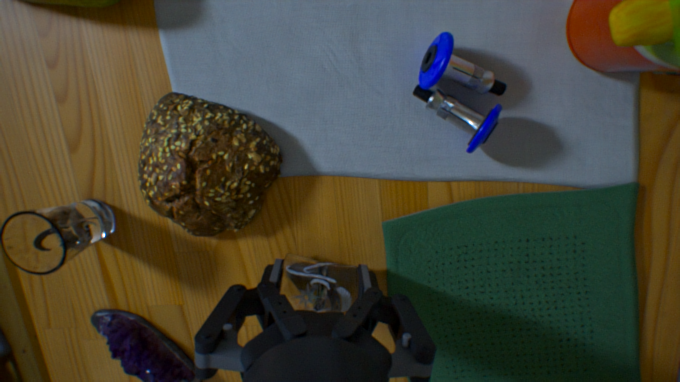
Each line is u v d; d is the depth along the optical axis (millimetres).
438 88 271
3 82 301
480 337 312
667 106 260
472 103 271
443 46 233
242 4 270
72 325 352
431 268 301
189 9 273
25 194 323
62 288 343
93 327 351
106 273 335
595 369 308
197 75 284
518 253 292
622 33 157
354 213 300
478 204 284
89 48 288
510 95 268
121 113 298
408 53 267
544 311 301
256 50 276
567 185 279
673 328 299
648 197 276
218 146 262
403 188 292
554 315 302
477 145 245
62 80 296
